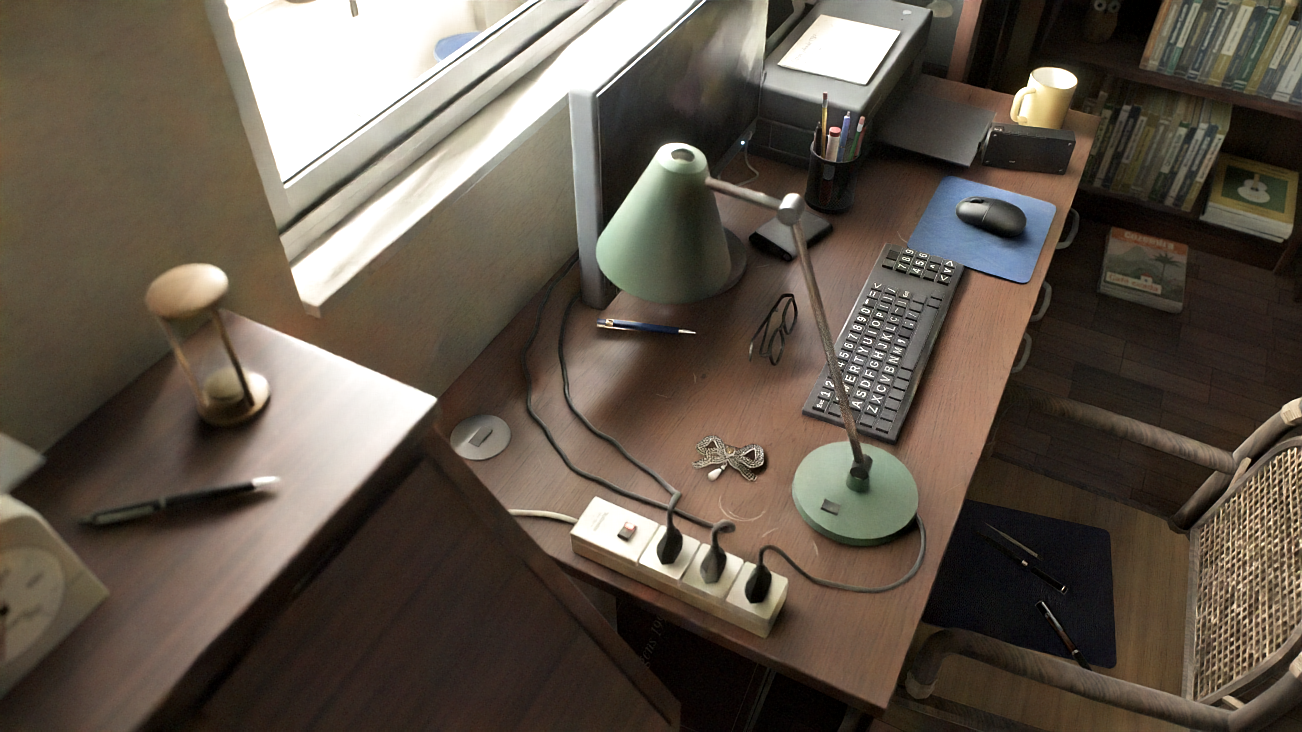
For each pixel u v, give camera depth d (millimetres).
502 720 797
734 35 1323
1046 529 1472
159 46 744
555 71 1335
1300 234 2538
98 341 785
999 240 1507
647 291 963
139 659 625
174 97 772
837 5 1787
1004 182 1627
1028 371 2368
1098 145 2681
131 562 678
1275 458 1276
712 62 1284
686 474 1178
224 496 715
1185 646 1278
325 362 821
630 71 1077
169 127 777
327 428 768
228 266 885
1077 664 1317
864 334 1338
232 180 855
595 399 1265
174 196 805
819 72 1592
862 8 1779
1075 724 1257
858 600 1055
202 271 711
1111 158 2689
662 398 1267
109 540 691
